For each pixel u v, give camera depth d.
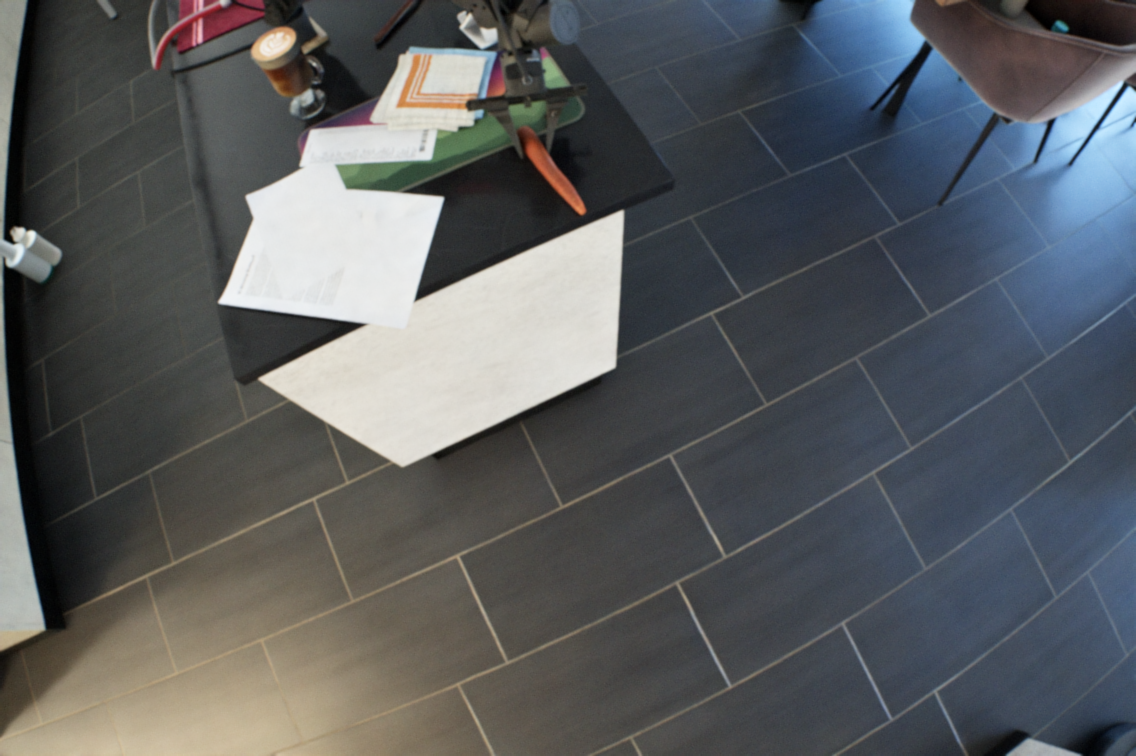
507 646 1.511
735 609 1.511
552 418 1.697
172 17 1.089
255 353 0.818
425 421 1.311
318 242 0.868
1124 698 1.324
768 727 1.407
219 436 1.727
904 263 1.795
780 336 1.739
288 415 1.737
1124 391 1.619
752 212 1.872
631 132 0.902
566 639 1.510
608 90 0.931
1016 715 1.352
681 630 1.503
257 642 1.531
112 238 1.995
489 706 1.463
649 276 1.817
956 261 1.790
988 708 1.368
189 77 1.015
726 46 2.109
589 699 1.458
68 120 2.242
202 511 1.655
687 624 1.507
